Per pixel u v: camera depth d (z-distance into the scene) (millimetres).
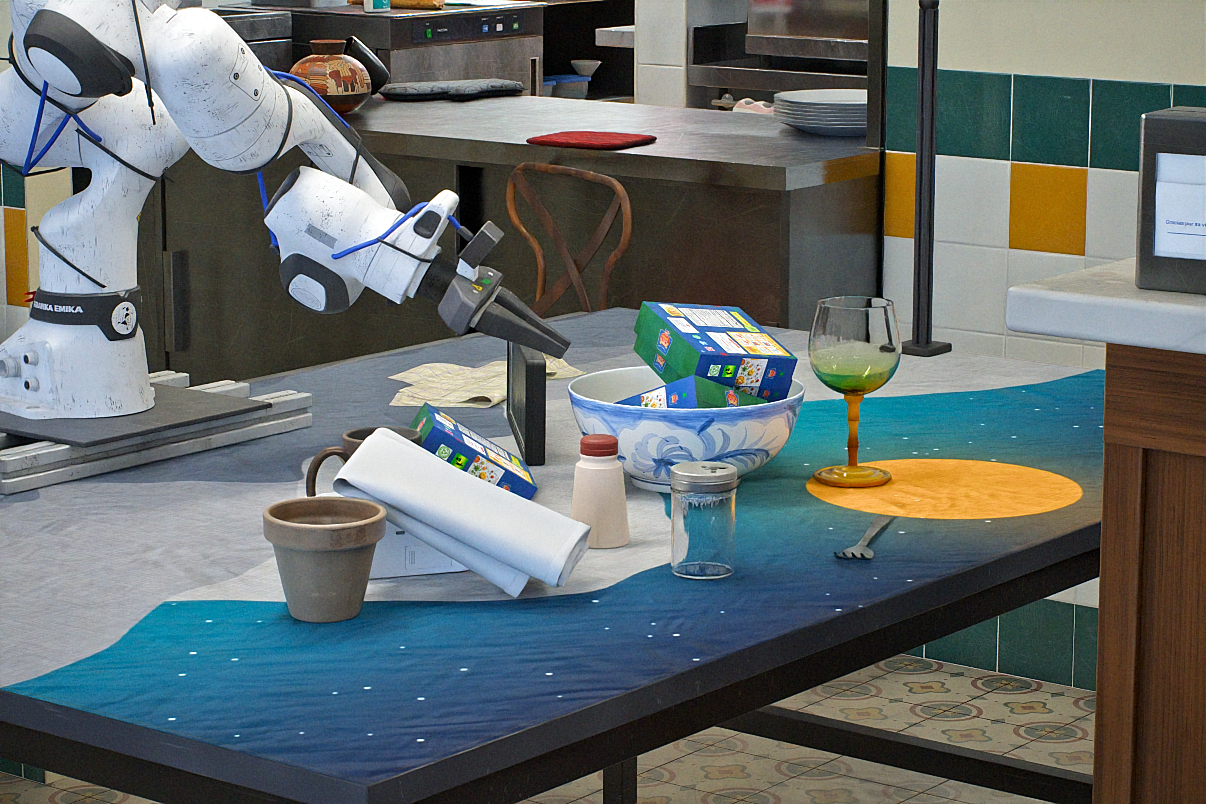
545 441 3529
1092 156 5229
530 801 4798
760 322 5411
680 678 2713
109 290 3561
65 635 2825
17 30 3343
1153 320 2618
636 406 3321
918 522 3266
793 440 3677
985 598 3128
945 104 5387
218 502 3353
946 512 3311
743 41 7578
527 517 2965
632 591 2983
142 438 3531
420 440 3222
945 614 3070
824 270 5383
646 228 5530
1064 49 5234
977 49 5335
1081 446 3645
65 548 3149
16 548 3148
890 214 5489
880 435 3706
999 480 3465
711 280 5461
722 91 7440
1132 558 2837
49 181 4736
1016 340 5372
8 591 2980
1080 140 5238
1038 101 5276
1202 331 2592
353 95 6022
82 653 2767
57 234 3545
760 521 3269
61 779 4901
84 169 6758
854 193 5430
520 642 2804
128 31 3216
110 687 2662
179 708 2602
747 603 2940
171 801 2559
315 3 9764
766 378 3398
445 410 3851
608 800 4713
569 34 10774
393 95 6344
